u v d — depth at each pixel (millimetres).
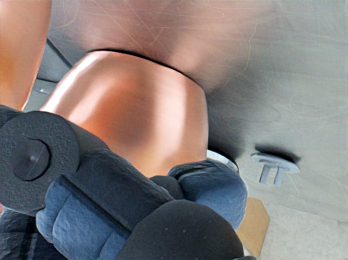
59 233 135
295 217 1385
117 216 133
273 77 389
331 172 544
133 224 132
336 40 324
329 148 486
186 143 408
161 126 399
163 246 129
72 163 137
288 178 601
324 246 1364
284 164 537
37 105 513
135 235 131
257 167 594
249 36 346
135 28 377
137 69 409
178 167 184
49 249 145
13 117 145
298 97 408
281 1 303
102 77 404
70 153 138
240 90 424
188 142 409
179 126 406
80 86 403
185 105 414
